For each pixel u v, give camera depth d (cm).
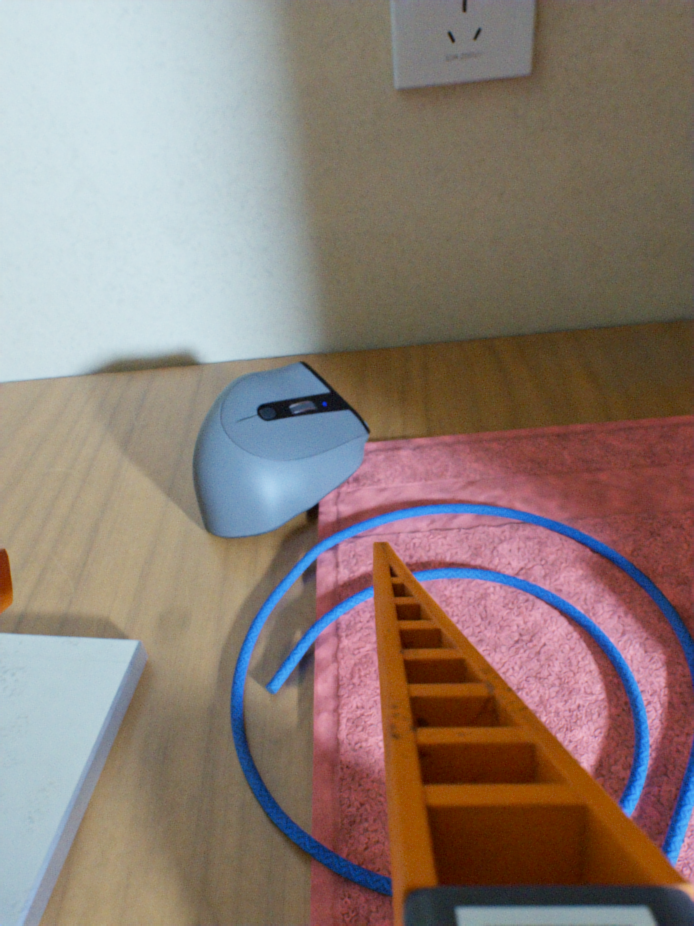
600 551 35.2
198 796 28.2
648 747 27.0
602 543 35.4
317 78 44.8
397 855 7.5
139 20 42.8
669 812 25.4
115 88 45.1
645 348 51.3
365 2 42.4
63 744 29.1
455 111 46.0
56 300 53.9
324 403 42.0
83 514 42.8
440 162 48.0
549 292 53.8
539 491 39.7
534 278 53.1
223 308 54.4
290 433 39.3
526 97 45.6
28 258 51.9
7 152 47.4
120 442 48.5
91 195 49.2
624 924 6.0
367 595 34.4
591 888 6.4
